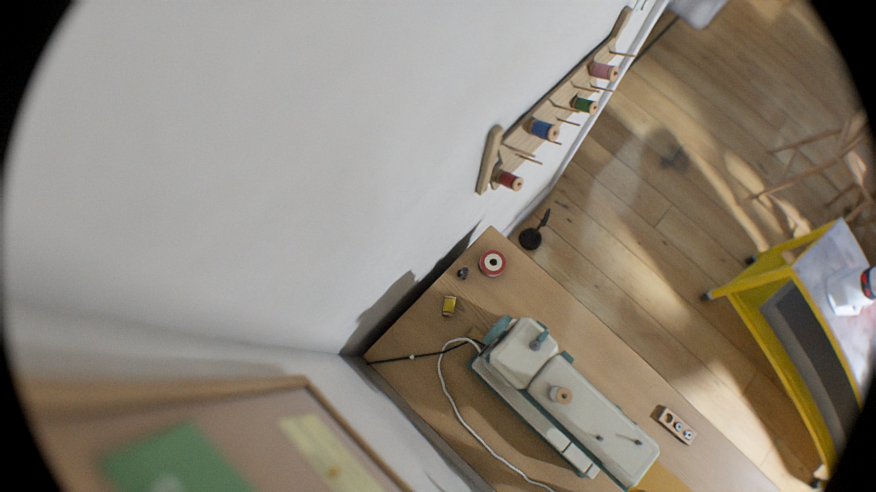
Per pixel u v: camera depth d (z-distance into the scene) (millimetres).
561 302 1060
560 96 729
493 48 430
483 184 785
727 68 2244
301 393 455
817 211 1981
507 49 459
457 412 974
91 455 143
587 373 1008
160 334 305
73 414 152
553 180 1796
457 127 515
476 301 1058
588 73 754
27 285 182
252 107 236
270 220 339
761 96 2192
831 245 1290
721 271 1876
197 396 250
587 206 1963
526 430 968
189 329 354
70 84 141
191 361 316
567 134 1251
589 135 2081
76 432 144
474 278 1076
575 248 1901
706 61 2253
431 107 420
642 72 2210
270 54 218
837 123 2168
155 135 196
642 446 707
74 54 134
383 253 652
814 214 1976
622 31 831
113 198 199
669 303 1829
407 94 365
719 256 1898
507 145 695
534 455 952
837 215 1978
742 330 1793
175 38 168
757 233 1936
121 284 247
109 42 144
